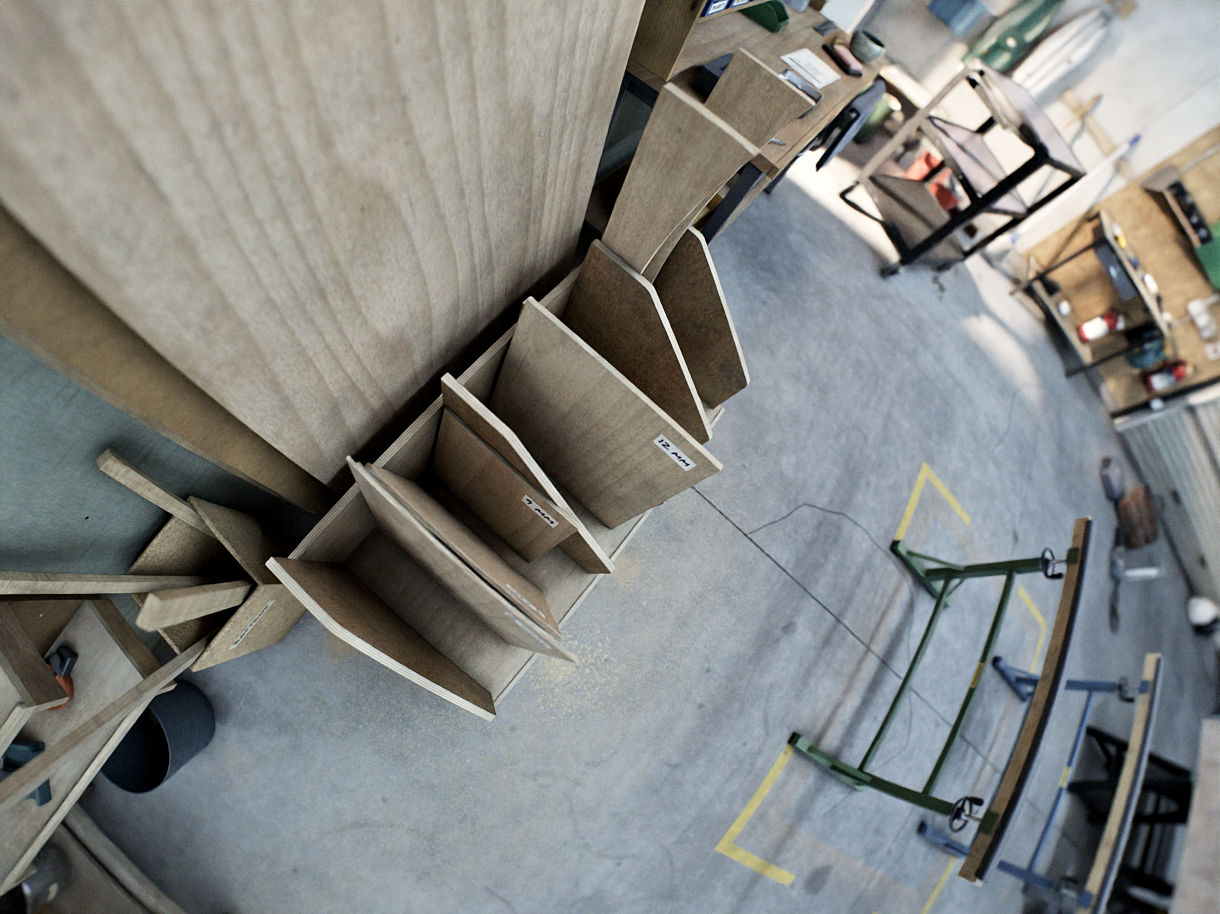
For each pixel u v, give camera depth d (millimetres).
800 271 2060
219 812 980
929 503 1908
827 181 2343
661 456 982
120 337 379
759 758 1430
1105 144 1733
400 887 1056
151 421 542
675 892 1229
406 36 406
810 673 1557
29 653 426
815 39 1263
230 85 294
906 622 1716
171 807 935
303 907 952
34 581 459
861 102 1266
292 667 1182
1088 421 2631
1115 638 2169
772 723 1475
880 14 2186
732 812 1354
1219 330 1742
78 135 209
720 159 648
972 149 1798
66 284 287
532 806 1233
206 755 1025
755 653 1531
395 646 871
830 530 1731
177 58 237
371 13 350
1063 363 2697
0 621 409
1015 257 2723
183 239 360
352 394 867
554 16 549
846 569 1705
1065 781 1183
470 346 1211
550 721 1323
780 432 1787
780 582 1623
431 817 1153
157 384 466
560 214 1089
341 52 361
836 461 1822
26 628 507
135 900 708
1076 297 2517
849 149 2531
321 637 1229
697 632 1504
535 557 1230
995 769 1647
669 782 1344
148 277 349
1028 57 1756
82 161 224
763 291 1961
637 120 1460
